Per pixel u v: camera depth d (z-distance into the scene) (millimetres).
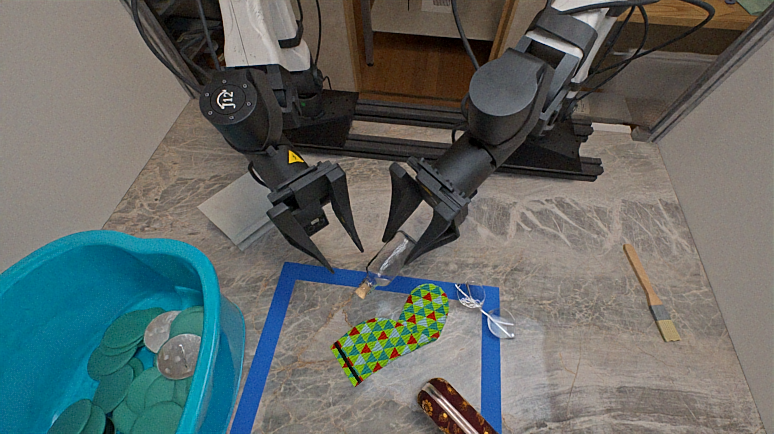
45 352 445
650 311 547
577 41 299
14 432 418
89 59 567
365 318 540
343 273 580
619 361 508
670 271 585
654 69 1602
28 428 432
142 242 415
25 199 498
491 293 563
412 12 2081
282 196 319
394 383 491
